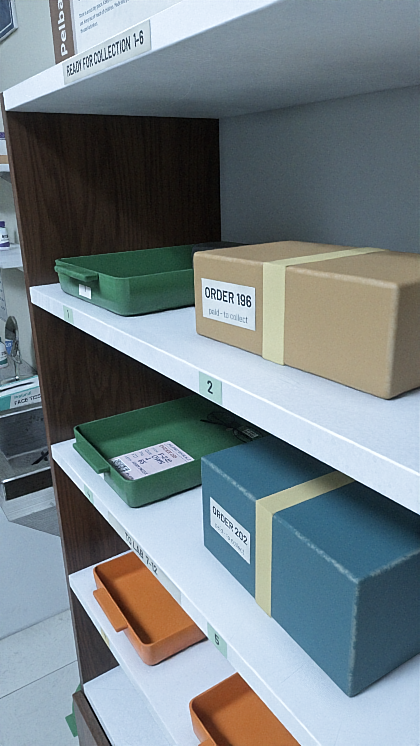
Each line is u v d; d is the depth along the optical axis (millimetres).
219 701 668
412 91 571
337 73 483
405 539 424
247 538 505
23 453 1557
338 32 340
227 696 674
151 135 794
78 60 479
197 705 649
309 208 727
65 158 736
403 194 605
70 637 1891
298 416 332
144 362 496
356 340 356
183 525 633
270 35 343
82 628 961
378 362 346
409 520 447
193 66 434
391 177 614
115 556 956
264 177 787
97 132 750
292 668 447
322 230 716
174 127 810
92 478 738
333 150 674
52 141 721
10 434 1529
